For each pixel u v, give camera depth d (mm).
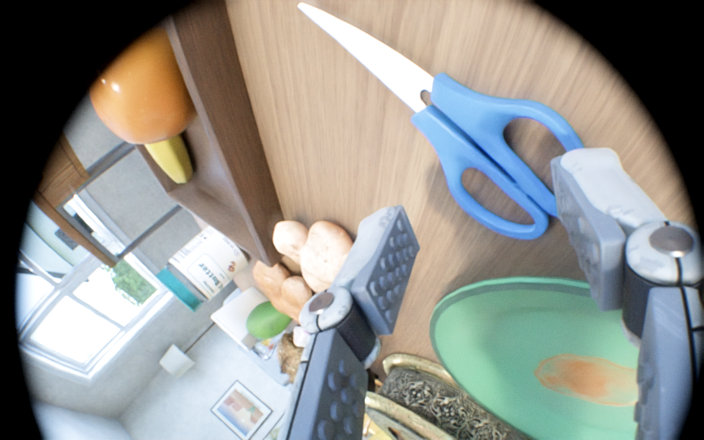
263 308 498
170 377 3521
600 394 173
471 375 243
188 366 3333
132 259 2490
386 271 69
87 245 1030
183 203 341
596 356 153
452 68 100
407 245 82
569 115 88
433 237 175
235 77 162
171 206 2463
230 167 198
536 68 84
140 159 1996
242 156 201
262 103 176
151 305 2968
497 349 211
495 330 196
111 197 1966
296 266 358
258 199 238
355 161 168
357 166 170
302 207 244
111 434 2882
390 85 116
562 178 57
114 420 3200
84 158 1642
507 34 81
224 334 3795
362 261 67
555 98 87
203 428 3302
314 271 226
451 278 193
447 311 185
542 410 230
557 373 187
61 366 2303
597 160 53
